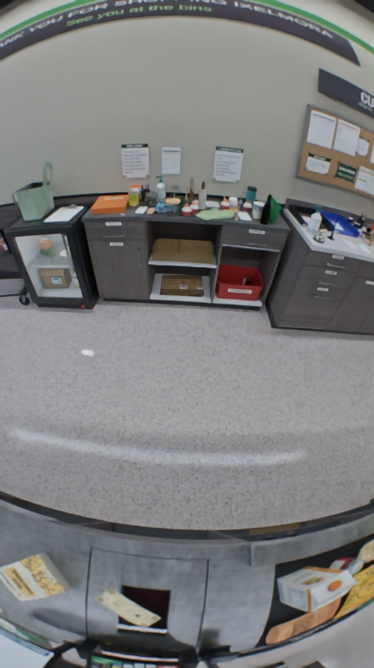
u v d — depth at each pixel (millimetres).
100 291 2154
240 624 262
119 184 1814
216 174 1704
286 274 1828
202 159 1628
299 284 1656
